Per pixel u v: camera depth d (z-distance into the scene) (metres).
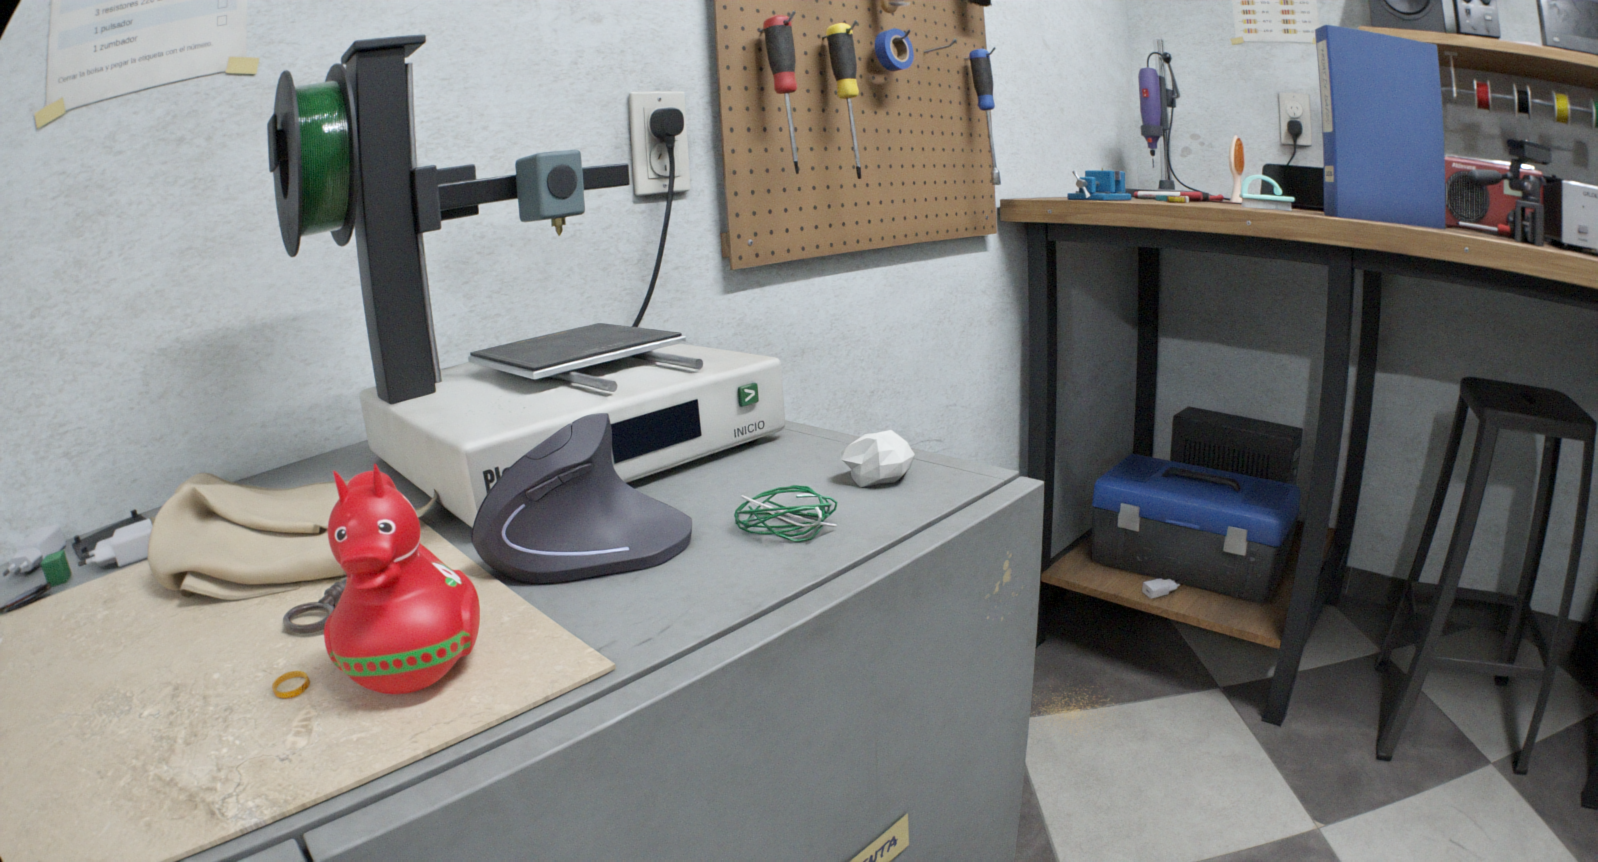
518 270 0.789
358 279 0.664
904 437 1.303
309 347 0.640
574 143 0.803
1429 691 1.269
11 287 0.397
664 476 0.553
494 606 0.375
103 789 0.206
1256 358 1.728
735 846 0.359
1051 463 1.540
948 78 1.198
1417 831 0.943
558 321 0.835
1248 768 1.195
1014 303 1.477
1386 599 1.602
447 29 0.665
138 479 0.526
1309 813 1.058
